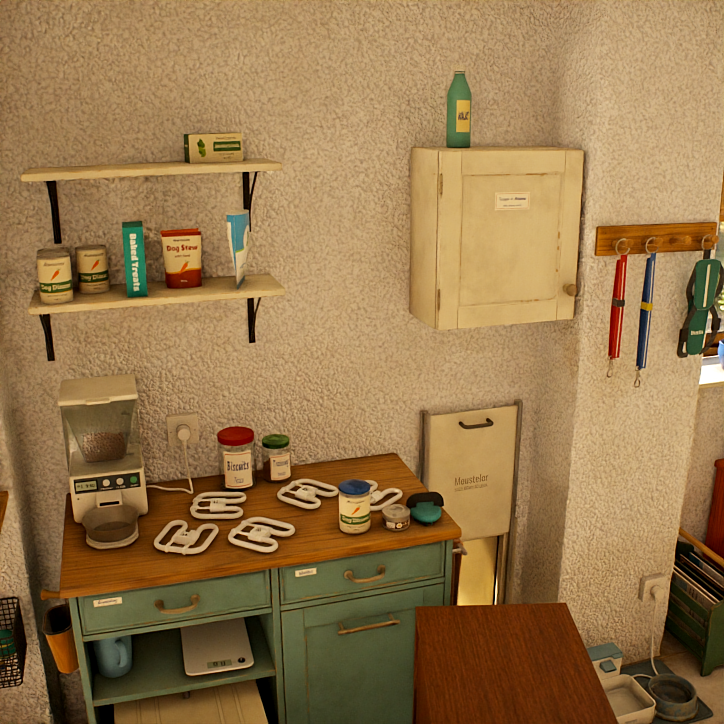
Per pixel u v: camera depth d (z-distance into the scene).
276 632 1.960
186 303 2.155
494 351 2.466
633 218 2.204
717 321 2.307
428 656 1.786
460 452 2.498
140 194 2.041
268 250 2.178
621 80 2.080
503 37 2.197
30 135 1.925
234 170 1.892
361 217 2.227
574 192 2.152
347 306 2.289
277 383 2.294
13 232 1.977
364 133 2.164
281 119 2.090
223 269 2.158
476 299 2.164
